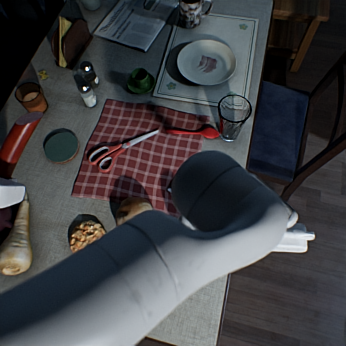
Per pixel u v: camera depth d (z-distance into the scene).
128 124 0.897
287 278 1.396
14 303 0.159
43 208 0.790
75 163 0.845
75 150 0.849
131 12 1.099
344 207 1.535
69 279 0.172
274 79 1.905
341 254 1.437
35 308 0.157
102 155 0.841
